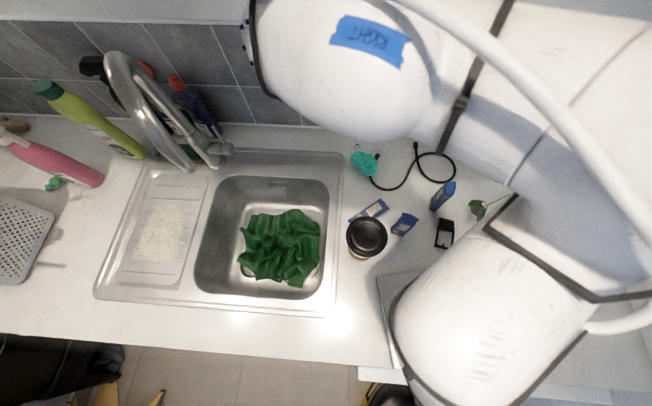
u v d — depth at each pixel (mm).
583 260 121
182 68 585
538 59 94
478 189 660
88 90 676
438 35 113
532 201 121
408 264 591
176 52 546
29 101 737
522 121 99
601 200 90
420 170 679
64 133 766
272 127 754
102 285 589
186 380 1291
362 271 588
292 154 714
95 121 576
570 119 80
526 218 139
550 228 124
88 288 589
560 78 90
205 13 471
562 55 90
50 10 487
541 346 116
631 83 79
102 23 497
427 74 115
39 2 475
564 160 93
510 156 109
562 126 81
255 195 818
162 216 659
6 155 740
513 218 150
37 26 513
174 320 558
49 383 998
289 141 733
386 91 113
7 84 677
